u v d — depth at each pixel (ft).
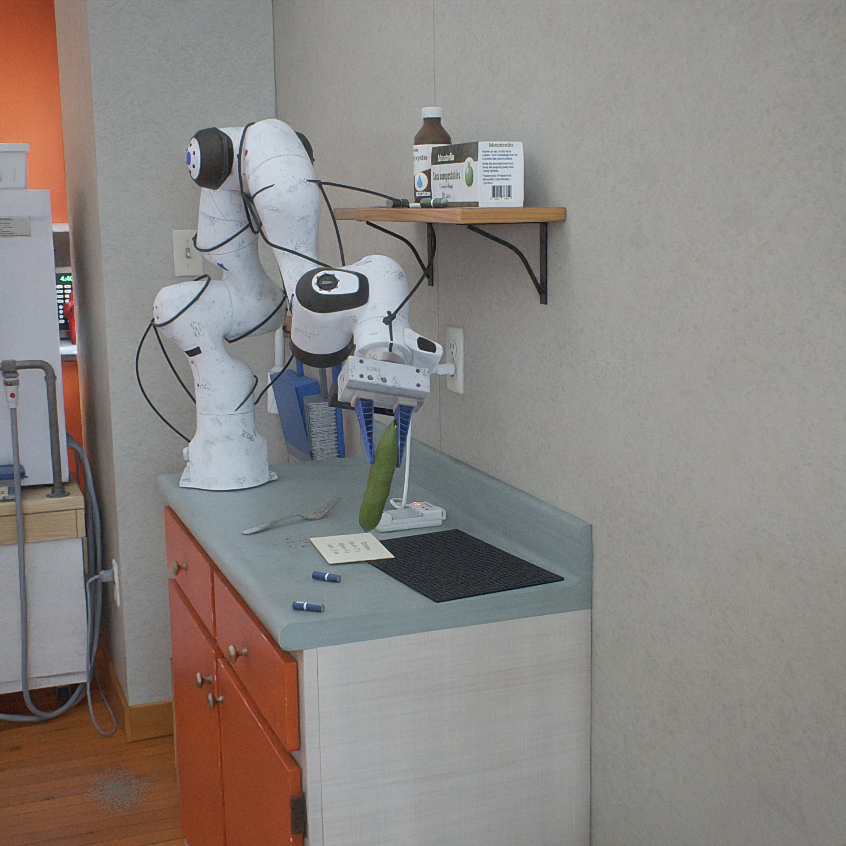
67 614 11.206
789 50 4.255
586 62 5.562
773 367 4.472
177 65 10.206
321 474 8.321
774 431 4.495
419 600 5.684
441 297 7.390
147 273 10.375
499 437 6.761
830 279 4.149
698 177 4.818
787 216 4.333
